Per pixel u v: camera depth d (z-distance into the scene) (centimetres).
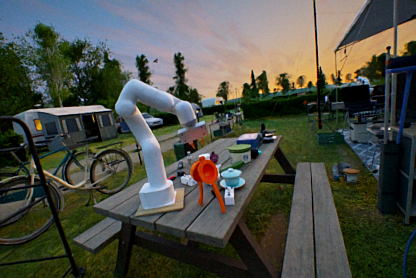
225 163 127.1
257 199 211.6
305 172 163.0
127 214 77.8
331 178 235.2
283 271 73.0
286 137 501.4
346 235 139.7
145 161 77.3
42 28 1560.7
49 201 122.7
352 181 213.9
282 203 196.4
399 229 136.3
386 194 151.9
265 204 199.4
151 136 87.8
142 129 86.1
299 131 563.7
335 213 102.6
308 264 74.2
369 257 116.8
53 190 213.7
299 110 929.6
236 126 910.2
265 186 239.7
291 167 173.5
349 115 423.6
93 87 2842.6
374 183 205.6
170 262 139.7
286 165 175.3
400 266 107.4
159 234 174.7
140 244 116.9
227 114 635.8
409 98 176.5
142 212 75.7
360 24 311.9
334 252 77.7
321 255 77.3
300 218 103.4
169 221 68.4
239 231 72.2
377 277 104.6
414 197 153.6
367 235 134.5
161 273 130.7
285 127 668.0
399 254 115.9
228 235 59.5
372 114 375.3
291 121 799.3
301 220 101.6
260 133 188.6
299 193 130.0
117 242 172.5
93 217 224.6
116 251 158.0
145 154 76.1
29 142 114.7
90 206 257.3
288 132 573.7
